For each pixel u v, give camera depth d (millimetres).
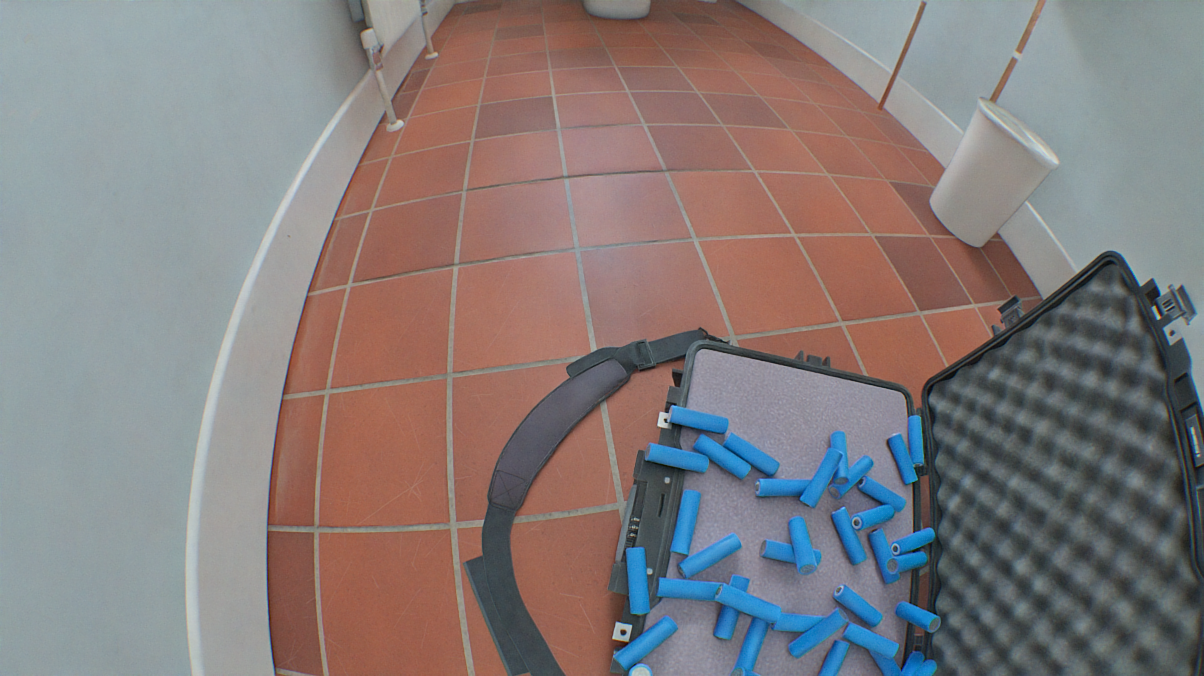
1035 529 178
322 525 308
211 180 257
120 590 102
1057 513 160
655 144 625
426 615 281
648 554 281
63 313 95
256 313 332
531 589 303
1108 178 321
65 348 97
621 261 485
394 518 322
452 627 279
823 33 974
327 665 240
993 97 494
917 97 728
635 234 510
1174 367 87
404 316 433
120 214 145
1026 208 526
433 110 688
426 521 324
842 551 282
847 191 604
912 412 345
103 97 92
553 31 961
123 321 158
